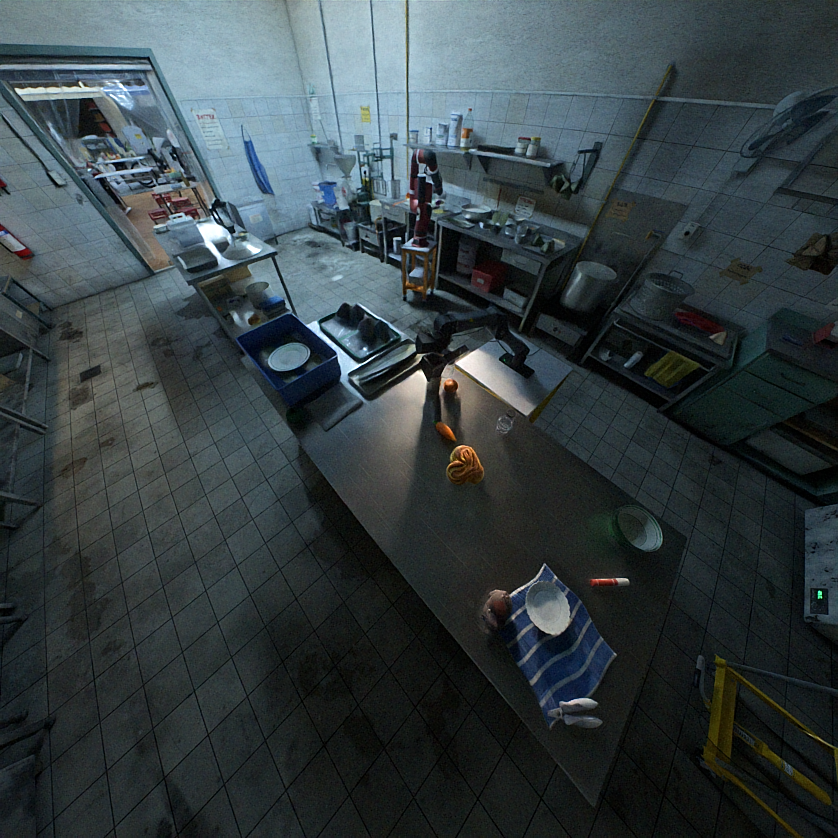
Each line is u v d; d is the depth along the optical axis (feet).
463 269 9.936
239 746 3.252
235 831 2.814
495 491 2.885
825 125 3.693
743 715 3.391
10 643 3.791
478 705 3.551
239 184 12.216
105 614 4.088
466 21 6.175
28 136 7.572
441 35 6.727
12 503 5.186
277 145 12.249
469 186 8.880
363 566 4.693
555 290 8.871
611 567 2.402
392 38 7.638
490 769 3.160
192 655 3.823
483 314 2.900
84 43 7.259
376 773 3.138
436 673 3.777
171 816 2.861
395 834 2.832
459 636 2.099
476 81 6.838
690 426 6.608
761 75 3.853
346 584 4.509
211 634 3.997
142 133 22.815
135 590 4.320
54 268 9.642
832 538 4.345
